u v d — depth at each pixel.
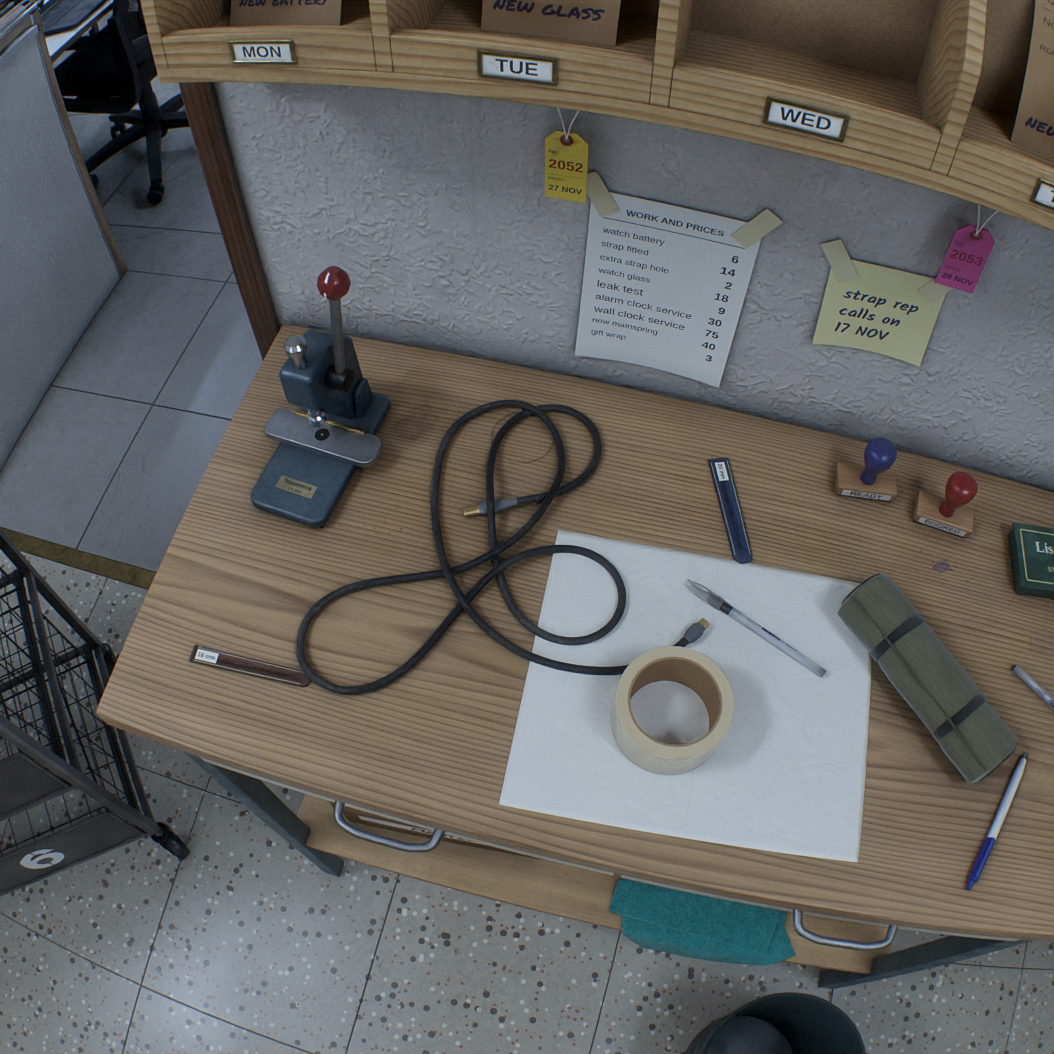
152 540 1.875
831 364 0.840
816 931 1.242
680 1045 1.397
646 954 1.479
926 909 0.673
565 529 0.849
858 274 0.735
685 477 0.879
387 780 0.731
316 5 0.567
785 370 0.865
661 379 0.926
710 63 0.548
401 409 0.917
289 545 0.838
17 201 1.745
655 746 0.697
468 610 0.794
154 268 2.299
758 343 0.844
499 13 0.556
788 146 0.517
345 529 0.847
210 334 2.168
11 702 1.681
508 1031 1.411
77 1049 1.337
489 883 1.283
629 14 0.574
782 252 0.742
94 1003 1.390
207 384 2.087
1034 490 0.879
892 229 0.685
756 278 0.776
